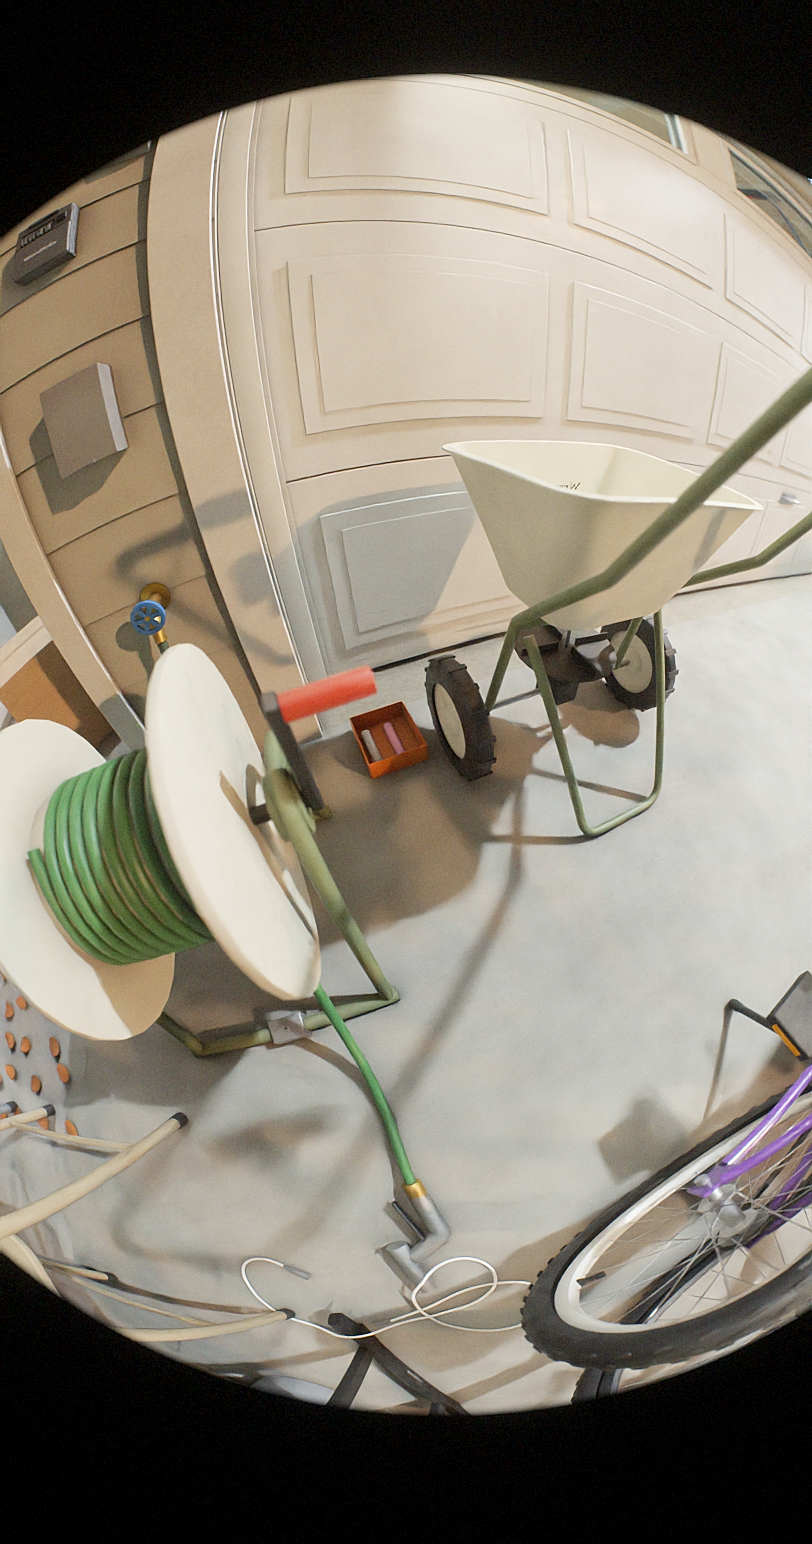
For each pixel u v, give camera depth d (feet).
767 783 2.675
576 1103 1.467
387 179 0.624
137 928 0.972
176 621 1.990
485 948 2.061
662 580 1.727
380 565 2.800
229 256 0.797
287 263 1.002
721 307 1.634
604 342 1.914
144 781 1.058
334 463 2.123
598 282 1.490
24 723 1.013
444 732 2.829
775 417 0.502
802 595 5.049
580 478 2.078
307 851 1.345
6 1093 0.918
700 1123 1.257
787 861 2.229
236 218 0.584
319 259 1.044
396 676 3.523
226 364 1.143
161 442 1.280
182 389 1.100
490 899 2.247
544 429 2.419
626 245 1.185
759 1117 1.044
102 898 0.918
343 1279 0.719
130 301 0.632
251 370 1.427
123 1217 0.646
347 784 2.788
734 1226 0.422
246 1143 1.274
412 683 3.458
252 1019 1.760
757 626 4.207
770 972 1.760
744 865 2.256
